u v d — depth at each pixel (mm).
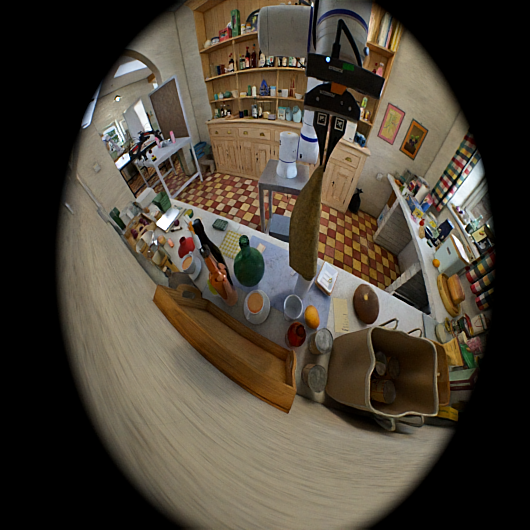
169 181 2675
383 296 609
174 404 71
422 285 865
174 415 62
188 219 512
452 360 282
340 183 1831
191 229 560
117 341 66
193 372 146
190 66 1372
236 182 2448
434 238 835
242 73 1395
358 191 1906
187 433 56
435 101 592
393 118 1047
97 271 102
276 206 2102
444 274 640
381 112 1095
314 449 107
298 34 150
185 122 1642
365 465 81
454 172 604
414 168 1239
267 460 72
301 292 535
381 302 593
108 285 112
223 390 159
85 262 81
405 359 347
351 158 1500
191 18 780
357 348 319
